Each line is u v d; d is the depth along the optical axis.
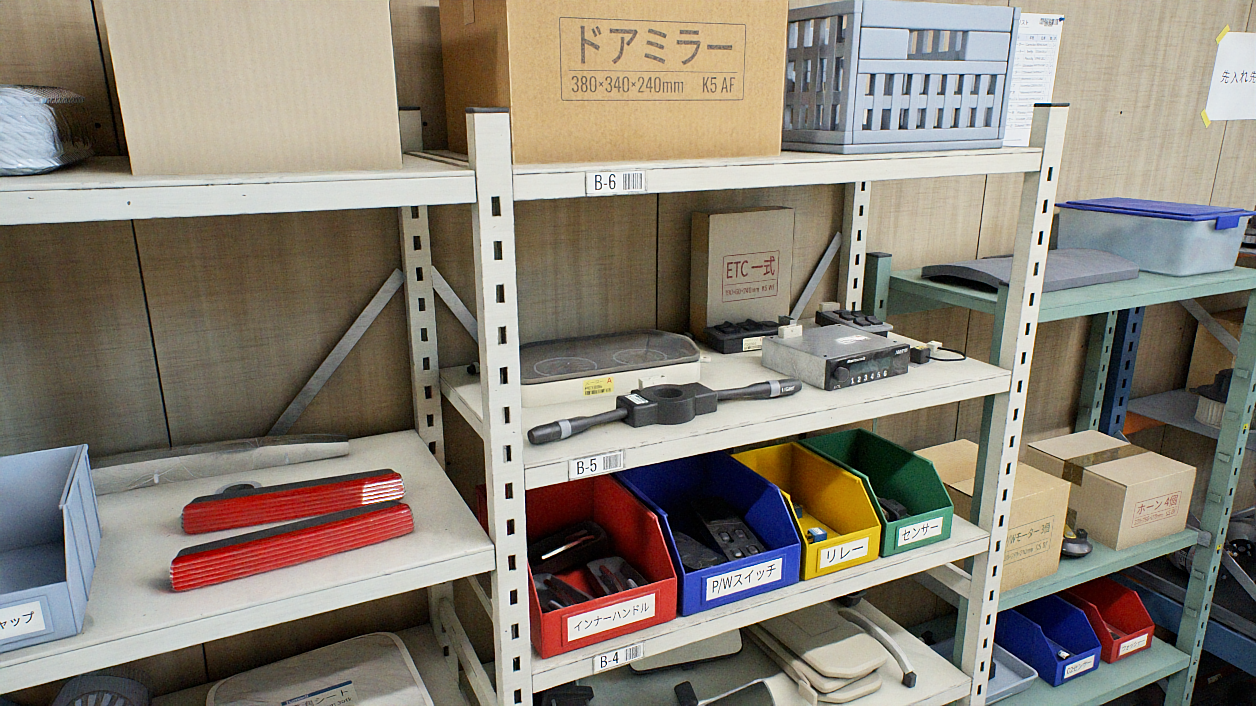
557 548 1.362
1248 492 2.767
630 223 1.535
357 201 0.879
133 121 0.831
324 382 1.350
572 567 1.375
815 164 1.124
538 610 1.135
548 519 1.434
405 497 1.184
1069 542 1.867
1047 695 1.923
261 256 1.276
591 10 1.000
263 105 0.872
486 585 1.332
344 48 0.887
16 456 1.022
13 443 1.198
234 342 1.290
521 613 1.097
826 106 1.189
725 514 1.436
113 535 1.086
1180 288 1.671
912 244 1.854
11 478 1.026
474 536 1.076
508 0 0.957
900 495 1.561
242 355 1.300
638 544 1.318
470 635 1.609
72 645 0.869
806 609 1.672
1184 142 2.171
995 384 1.398
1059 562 1.863
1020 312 1.379
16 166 0.813
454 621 1.444
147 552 1.045
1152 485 1.905
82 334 1.201
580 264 1.512
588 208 1.491
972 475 1.797
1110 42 1.961
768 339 1.414
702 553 1.309
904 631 1.716
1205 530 1.993
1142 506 1.909
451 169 0.937
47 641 0.873
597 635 1.178
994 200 1.929
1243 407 1.885
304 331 1.331
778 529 1.358
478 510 1.364
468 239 1.410
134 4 0.807
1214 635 2.135
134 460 1.186
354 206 0.878
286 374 1.336
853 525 1.440
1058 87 1.926
